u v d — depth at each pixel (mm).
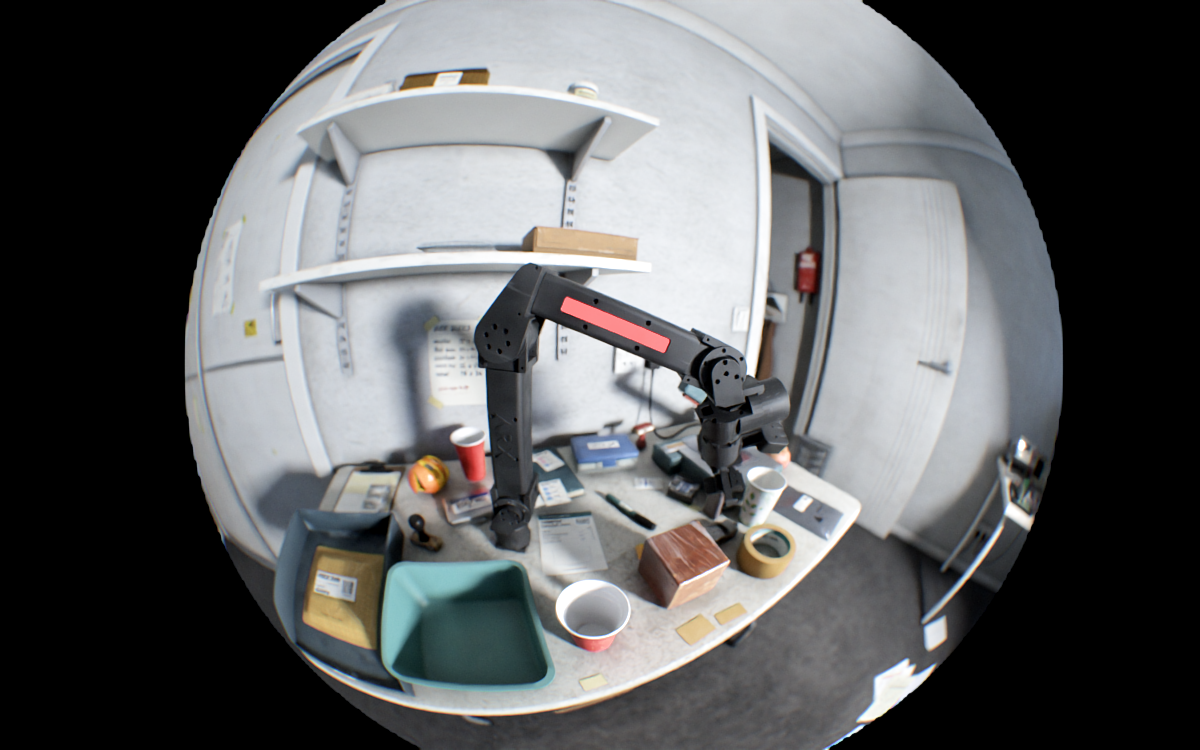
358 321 461
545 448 699
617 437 729
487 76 275
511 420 328
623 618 227
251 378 301
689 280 837
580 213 640
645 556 355
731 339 987
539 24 362
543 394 725
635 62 538
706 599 322
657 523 496
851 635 492
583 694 165
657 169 690
